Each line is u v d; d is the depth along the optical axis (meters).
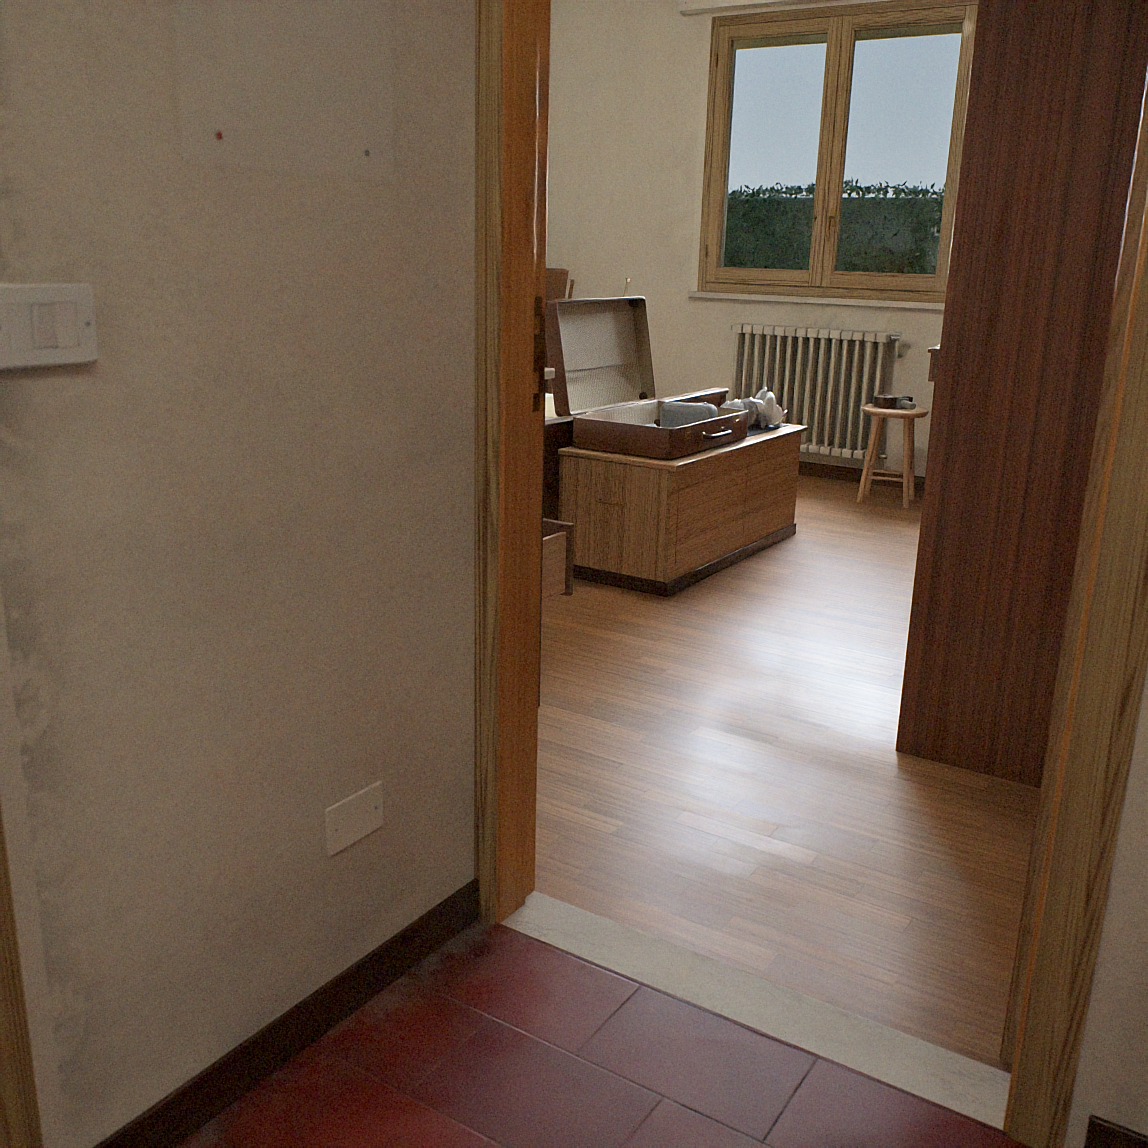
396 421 1.610
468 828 1.938
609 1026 1.728
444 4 1.549
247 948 1.538
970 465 2.477
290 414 1.440
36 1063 1.284
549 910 2.026
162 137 1.220
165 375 1.274
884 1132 1.534
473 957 1.886
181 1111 1.471
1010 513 2.453
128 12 1.163
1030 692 2.512
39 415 1.155
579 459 3.954
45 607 1.198
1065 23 2.199
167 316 1.263
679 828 2.326
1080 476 2.360
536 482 1.866
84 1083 1.346
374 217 1.506
